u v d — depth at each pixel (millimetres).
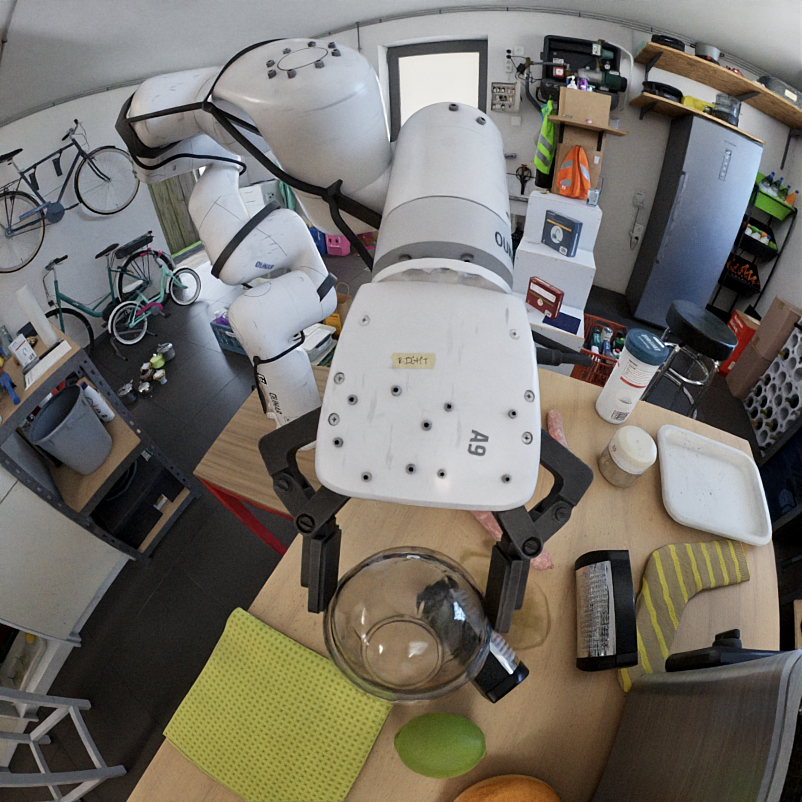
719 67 638
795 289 1161
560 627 242
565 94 1218
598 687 193
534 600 265
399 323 134
